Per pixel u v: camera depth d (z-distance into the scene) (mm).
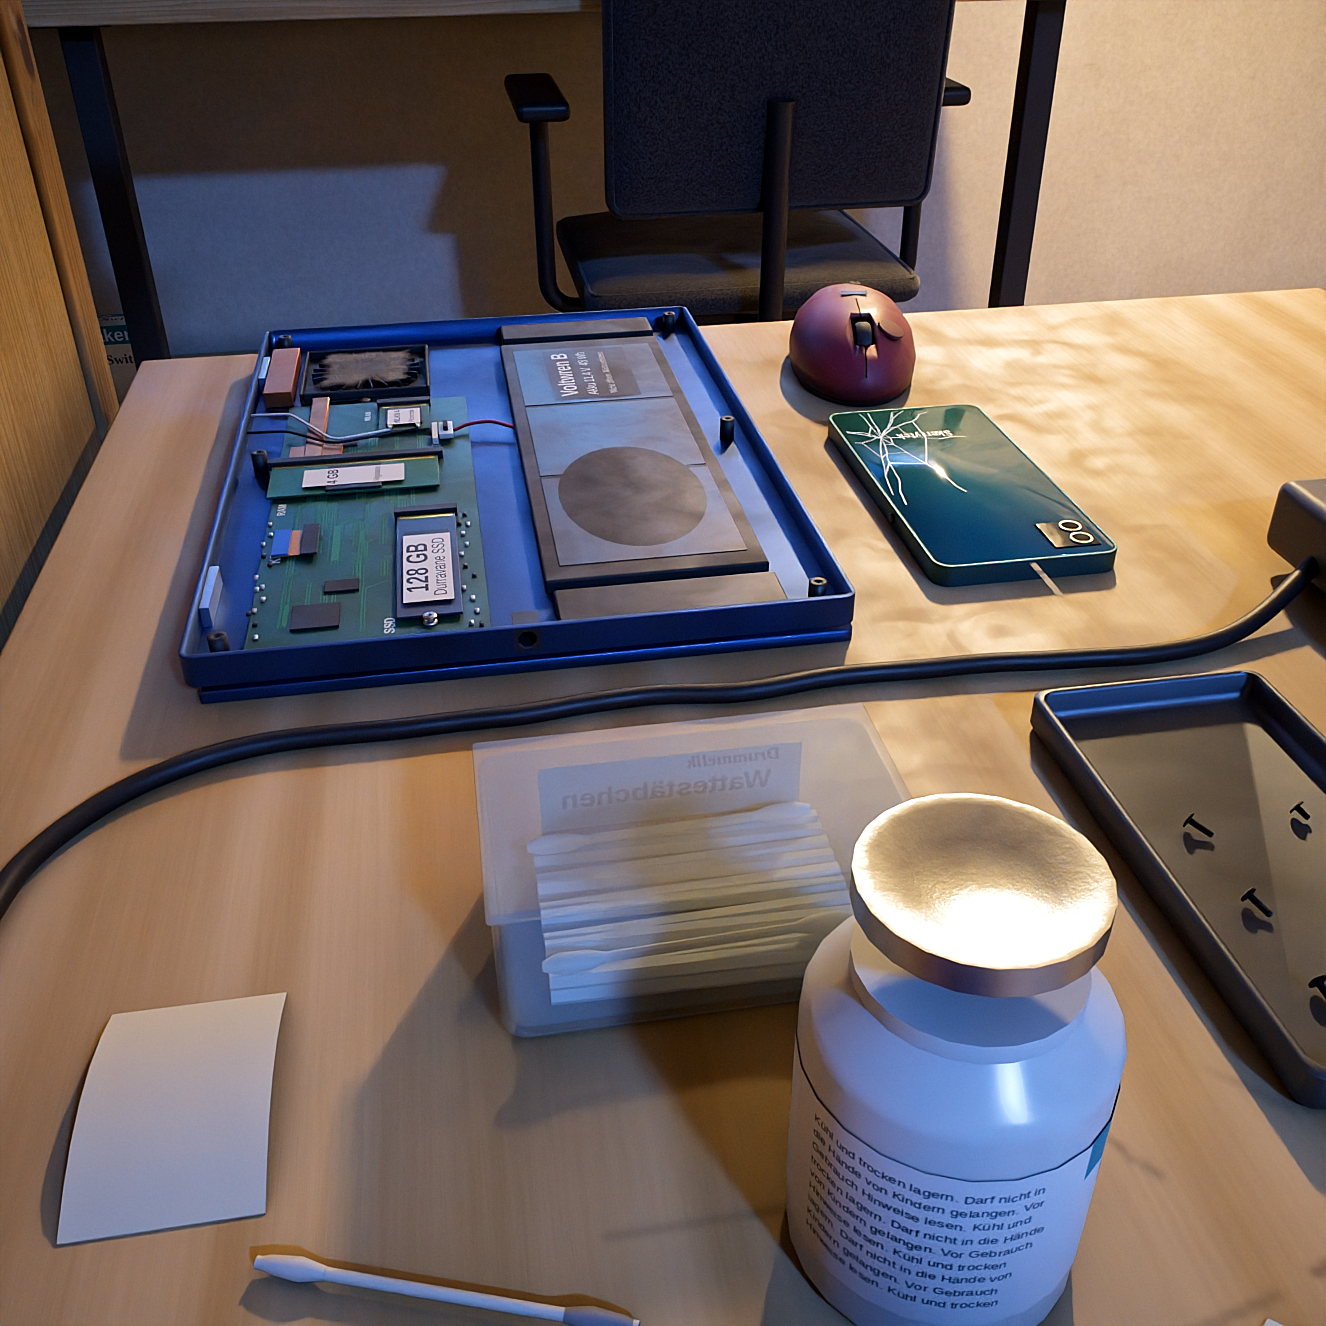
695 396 618
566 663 432
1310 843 353
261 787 381
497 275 2395
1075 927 202
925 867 217
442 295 2397
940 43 1561
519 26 2185
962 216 2484
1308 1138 277
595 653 433
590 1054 298
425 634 418
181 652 410
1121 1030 221
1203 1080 290
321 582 462
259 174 2237
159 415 625
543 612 449
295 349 655
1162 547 504
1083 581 482
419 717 399
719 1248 257
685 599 442
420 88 2209
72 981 318
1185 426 605
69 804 375
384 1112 284
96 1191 265
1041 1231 220
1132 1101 286
